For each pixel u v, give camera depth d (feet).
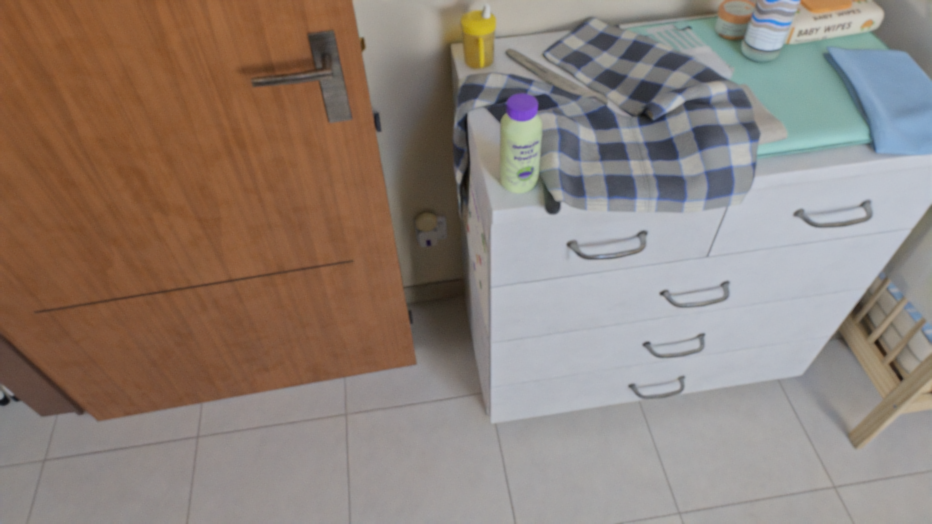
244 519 5.160
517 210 3.293
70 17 3.023
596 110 3.690
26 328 4.612
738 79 3.808
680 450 5.412
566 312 4.214
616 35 4.159
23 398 5.524
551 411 5.330
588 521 5.065
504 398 5.021
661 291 4.182
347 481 5.333
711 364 5.113
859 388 5.726
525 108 2.992
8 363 5.119
